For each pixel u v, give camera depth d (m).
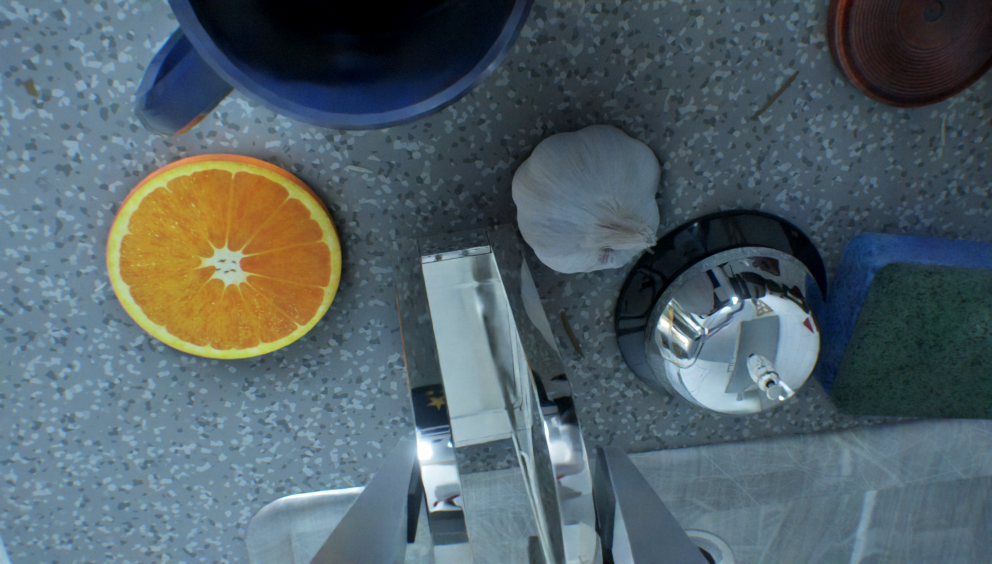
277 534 0.400
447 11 0.271
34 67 0.299
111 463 0.374
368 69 0.257
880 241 0.374
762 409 0.365
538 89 0.330
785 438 0.427
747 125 0.351
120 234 0.323
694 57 0.334
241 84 0.220
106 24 0.296
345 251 0.347
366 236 0.346
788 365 0.352
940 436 0.439
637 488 0.259
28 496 0.375
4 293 0.333
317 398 0.376
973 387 0.389
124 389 0.359
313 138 0.325
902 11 0.329
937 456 0.448
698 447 0.422
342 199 0.338
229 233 0.329
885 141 0.364
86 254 0.331
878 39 0.333
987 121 0.367
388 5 0.297
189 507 0.391
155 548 0.398
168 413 0.368
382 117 0.230
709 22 0.329
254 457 0.384
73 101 0.306
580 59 0.328
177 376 0.361
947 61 0.341
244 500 0.394
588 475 0.262
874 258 0.366
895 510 0.682
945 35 0.336
